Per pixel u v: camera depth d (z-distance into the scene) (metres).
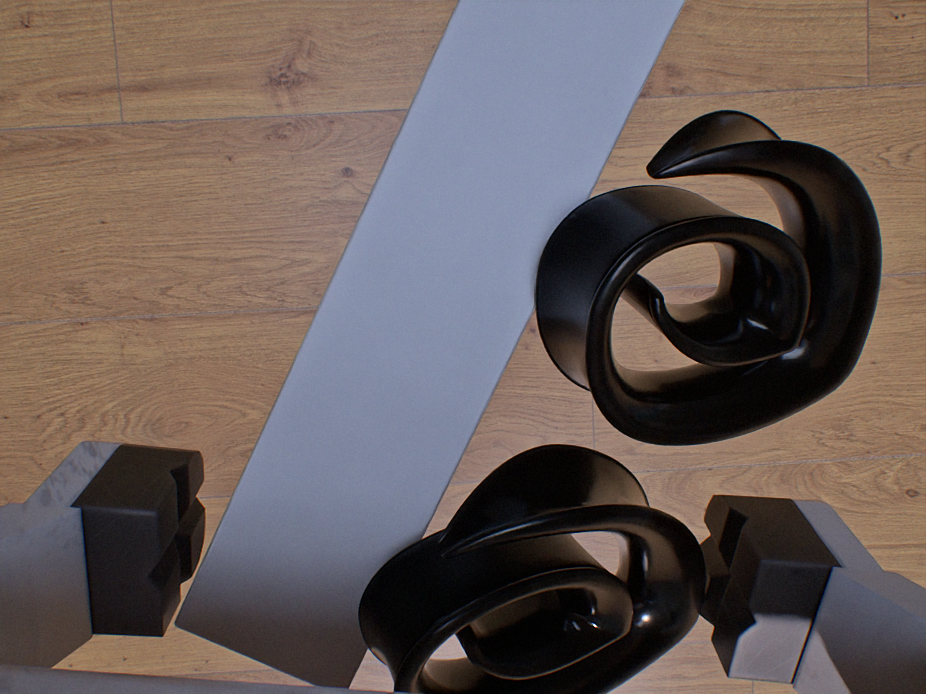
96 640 0.294
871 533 0.297
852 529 0.297
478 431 0.289
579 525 0.080
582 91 0.085
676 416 0.092
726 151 0.075
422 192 0.086
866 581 0.087
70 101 0.274
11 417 0.284
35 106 0.274
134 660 0.295
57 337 0.282
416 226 0.087
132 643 0.294
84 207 0.278
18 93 0.273
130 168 0.277
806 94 0.280
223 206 0.279
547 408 0.289
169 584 0.093
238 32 0.273
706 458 0.293
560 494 0.084
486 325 0.089
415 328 0.088
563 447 0.091
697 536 0.296
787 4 0.277
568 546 0.091
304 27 0.273
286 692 0.054
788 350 0.093
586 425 0.290
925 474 0.295
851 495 0.295
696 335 0.087
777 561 0.089
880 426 0.293
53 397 0.284
